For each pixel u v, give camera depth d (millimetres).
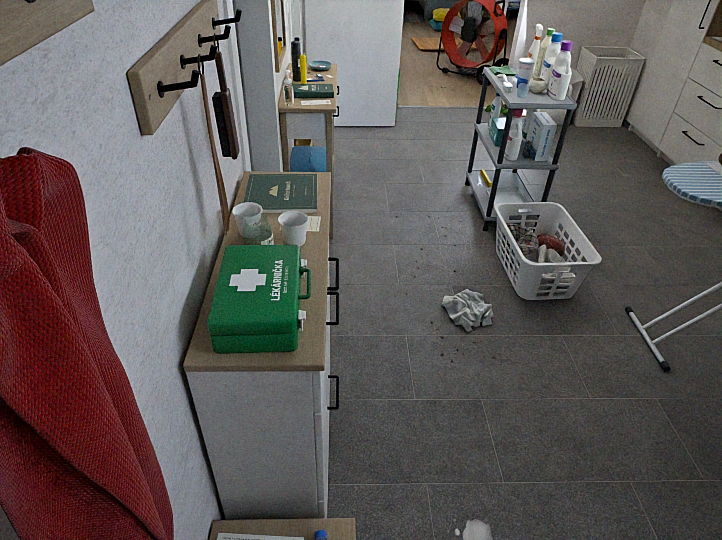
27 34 488
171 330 973
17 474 376
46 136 555
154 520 507
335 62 4050
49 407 373
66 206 381
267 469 1241
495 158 2959
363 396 2158
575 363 2335
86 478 431
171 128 968
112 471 436
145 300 841
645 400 2181
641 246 3088
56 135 575
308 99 2651
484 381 2239
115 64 725
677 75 3812
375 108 4299
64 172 359
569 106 2693
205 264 1218
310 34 3912
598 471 1915
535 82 2773
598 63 4198
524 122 3130
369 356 2336
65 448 392
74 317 396
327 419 1663
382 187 3574
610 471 1917
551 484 1870
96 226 670
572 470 1916
